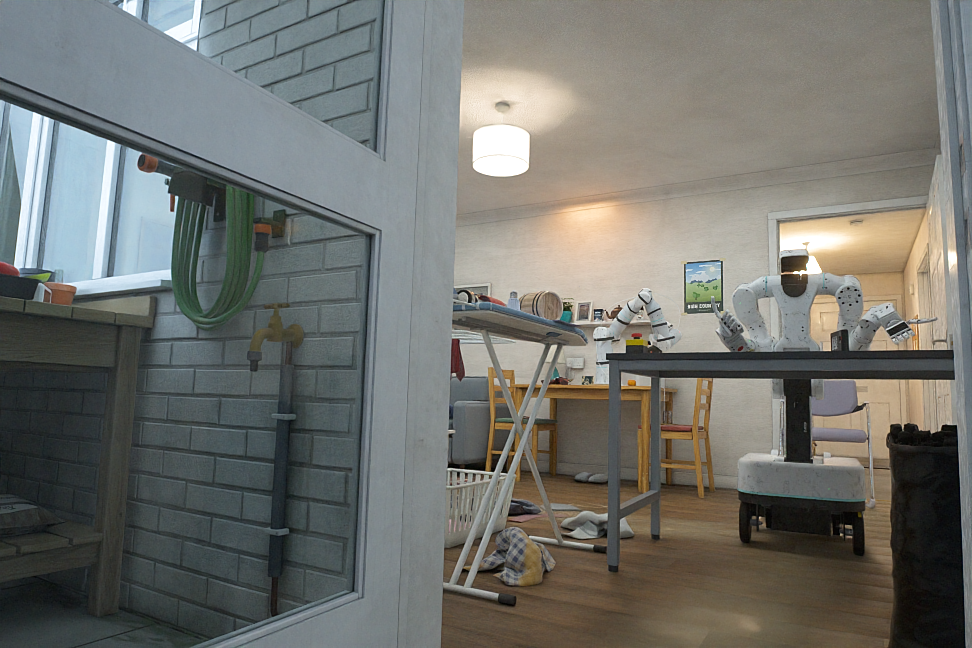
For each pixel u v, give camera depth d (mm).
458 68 1602
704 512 3612
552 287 5621
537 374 2567
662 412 5002
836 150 4303
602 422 5244
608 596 1989
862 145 4204
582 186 5214
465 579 2135
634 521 3282
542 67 3365
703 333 4911
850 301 2756
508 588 2046
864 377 2529
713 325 4879
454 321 2078
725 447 4733
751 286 2940
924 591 1258
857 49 3077
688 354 2234
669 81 3465
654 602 1939
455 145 1579
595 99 3704
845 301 2765
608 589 2065
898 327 2413
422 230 1424
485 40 3125
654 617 1801
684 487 4695
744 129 4033
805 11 2797
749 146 4295
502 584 2089
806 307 2826
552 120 4002
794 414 2798
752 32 2975
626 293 5266
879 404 7915
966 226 878
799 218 4666
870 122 3860
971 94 854
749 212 4836
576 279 5511
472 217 6108
